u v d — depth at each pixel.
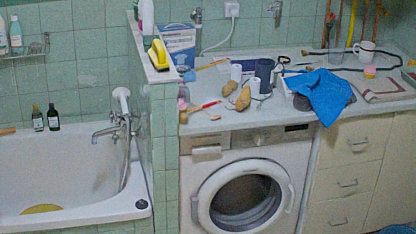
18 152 2.406
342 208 2.388
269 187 2.453
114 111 2.106
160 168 1.857
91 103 2.457
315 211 2.343
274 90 2.165
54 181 2.530
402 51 2.651
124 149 2.330
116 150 2.404
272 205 2.302
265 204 2.360
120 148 2.358
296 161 2.210
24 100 2.346
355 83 2.184
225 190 2.651
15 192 2.498
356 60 2.491
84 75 2.368
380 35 2.700
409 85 2.280
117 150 2.395
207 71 2.296
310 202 2.300
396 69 2.428
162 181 1.892
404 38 2.613
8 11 2.096
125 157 1.984
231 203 2.562
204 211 2.156
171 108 1.735
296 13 2.494
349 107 2.066
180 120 1.877
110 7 2.227
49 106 2.355
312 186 2.260
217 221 2.246
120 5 2.236
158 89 1.683
